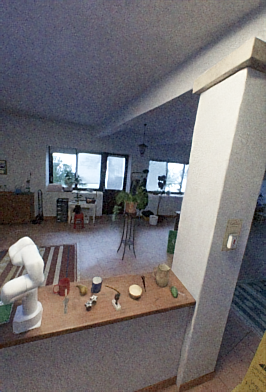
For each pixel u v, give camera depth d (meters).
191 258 1.290
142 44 1.358
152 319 1.181
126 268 2.948
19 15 1.191
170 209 6.267
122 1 1.016
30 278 0.747
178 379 1.390
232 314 2.190
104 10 1.088
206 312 1.259
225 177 1.028
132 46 1.391
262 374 1.114
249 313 2.228
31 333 0.880
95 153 5.283
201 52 1.341
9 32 1.367
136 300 1.163
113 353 1.136
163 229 5.013
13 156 4.355
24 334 0.872
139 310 1.084
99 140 4.935
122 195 3.170
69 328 0.928
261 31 0.956
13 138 4.271
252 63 0.889
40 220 4.536
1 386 0.929
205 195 1.170
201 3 0.982
